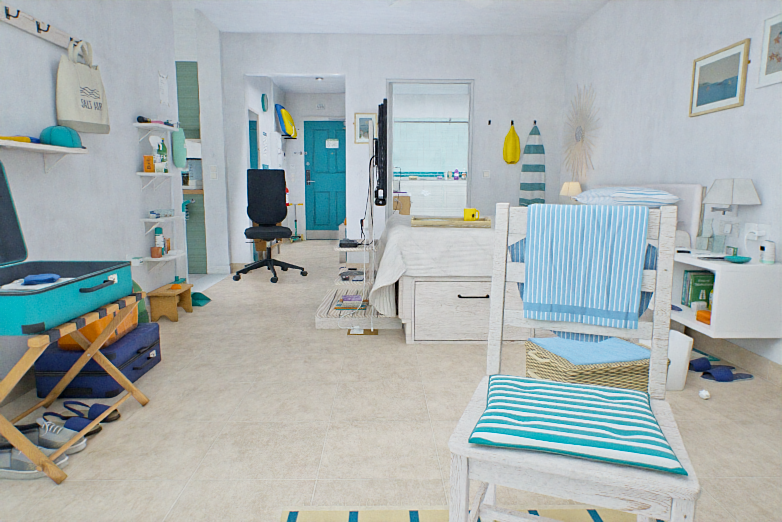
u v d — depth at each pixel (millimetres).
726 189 2576
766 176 2522
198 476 1663
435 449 1841
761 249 2424
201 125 5211
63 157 2458
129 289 2044
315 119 8597
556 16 4650
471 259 2984
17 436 1582
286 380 2485
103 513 1473
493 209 5486
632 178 3868
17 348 2277
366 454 1804
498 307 1335
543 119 5354
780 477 1674
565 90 5284
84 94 2623
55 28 2506
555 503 1530
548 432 970
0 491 1576
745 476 1678
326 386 2414
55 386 2142
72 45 2575
